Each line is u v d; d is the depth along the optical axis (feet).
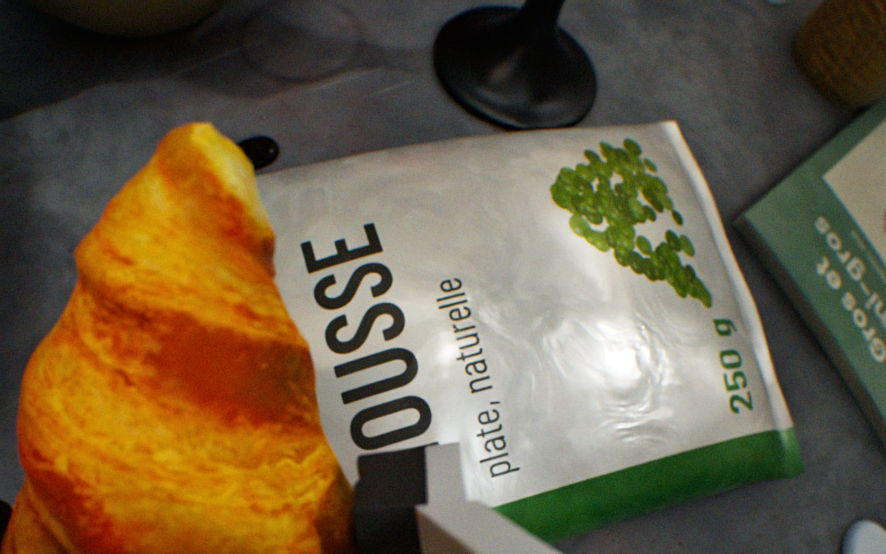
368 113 0.935
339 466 0.299
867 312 0.979
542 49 0.871
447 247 0.738
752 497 0.955
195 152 0.203
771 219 0.967
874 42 0.875
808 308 0.971
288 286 0.754
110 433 0.225
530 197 0.760
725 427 0.809
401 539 0.255
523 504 0.755
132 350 0.218
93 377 0.222
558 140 0.810
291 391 0.252
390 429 0.738
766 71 1.058
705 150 1.009
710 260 0.835
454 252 0.737
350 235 0.748
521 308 0.732
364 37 0.949
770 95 1.050
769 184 1.022
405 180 0.761
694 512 0.939
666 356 0.771
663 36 1.029
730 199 1.005
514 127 0.948
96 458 0.223
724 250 0.919
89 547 0.238
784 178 1.029
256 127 0.911
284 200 0.773
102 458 0.223
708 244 0.844
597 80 0.995
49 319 0.850
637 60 1.013
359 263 0.742
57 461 0.225
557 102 0.944
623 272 0.761
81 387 0.224
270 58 0.926
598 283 0.749
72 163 0.873
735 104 1.033
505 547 0.210
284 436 0.255
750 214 0.962
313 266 0.750
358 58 0.943
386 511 0.247
